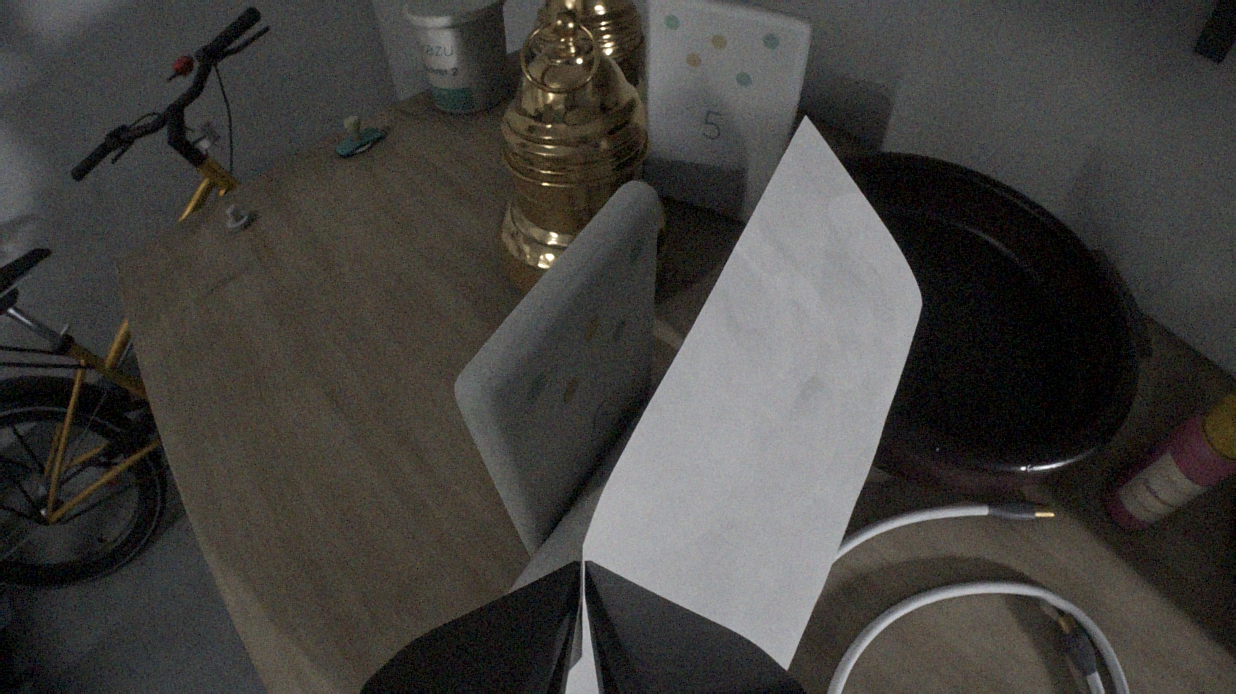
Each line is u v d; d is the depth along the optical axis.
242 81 1.117
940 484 0.288
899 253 0.251
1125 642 0.234
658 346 0.378
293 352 0.385
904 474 0.295
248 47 1.082
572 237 0.333
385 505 0.314
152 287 0.436
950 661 0.244
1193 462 0.221
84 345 1.145
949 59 0.414
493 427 0.169
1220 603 0.235
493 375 0.162
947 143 0.459
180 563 1.045
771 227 0.197
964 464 0.257
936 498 0.301
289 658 0.257
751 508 0.181
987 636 0.249
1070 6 0.316
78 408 0.850
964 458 0.257
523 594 0.104
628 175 0.317
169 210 1.153
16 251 0.925
